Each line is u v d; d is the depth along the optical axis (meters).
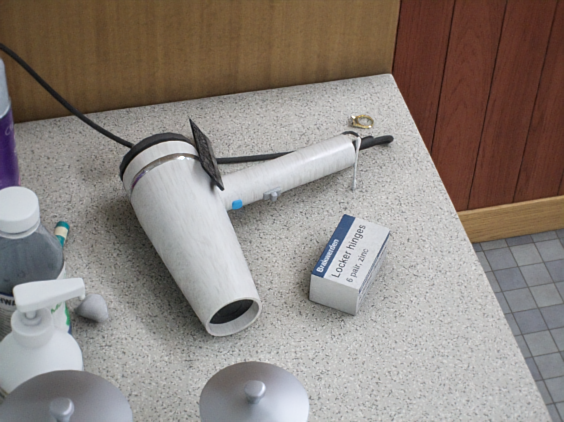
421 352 1.315
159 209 1.338
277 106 1.558
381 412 1.264
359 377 1.291
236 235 1.414
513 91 2.353
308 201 1.453
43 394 1.001
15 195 1.158
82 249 1.391
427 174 1.489
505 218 2.577
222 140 1.514
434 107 2.334
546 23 2.259
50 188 1.451
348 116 1.551
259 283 1.369
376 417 1.259
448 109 2.345
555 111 2.415
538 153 2.482
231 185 1.385
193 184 1.346
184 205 1.330
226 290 1.282
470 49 2.258
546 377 2.387
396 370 1.299
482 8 2.201
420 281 1.380
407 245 1.414
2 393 1.123
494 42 2.260
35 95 1.505
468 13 2.201
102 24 1.459
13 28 1.433
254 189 1.395
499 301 2.508
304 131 1.530
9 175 1.330
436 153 2.416
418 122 2.350
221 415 1.118
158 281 1.365
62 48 1.469
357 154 1.430
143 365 1.290
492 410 1.270
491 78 2.319
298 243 1.410
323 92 1.578
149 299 1.348
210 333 1.304
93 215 1.425
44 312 1.100
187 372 1.287
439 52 2.246
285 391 1.137
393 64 2.242
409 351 1.316
